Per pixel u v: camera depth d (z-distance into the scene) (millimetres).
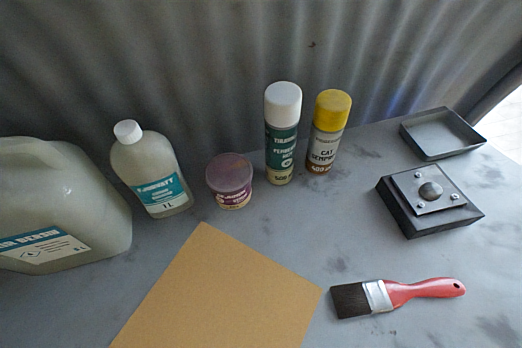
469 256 530
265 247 558
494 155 657
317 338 465
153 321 490
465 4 583
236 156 588
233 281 520
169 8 441
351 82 659
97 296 524
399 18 554
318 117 519
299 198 619
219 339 468
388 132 717
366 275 517
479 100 823
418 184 562
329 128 523
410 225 529
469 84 772
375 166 658
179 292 515
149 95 549
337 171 656
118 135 419
